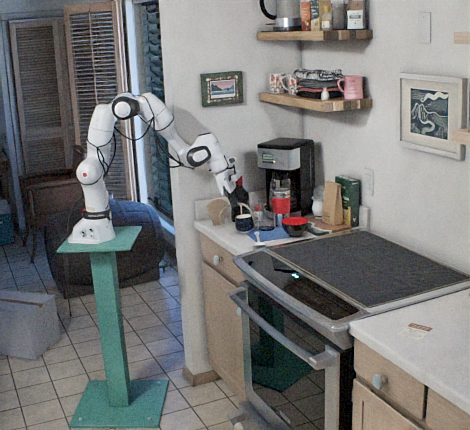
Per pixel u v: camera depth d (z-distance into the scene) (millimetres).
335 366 2138
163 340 4040
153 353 3879
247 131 3285
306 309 2206
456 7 2267
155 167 6046
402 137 2657
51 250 4773
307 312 2186
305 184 3211
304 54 3282
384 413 2002
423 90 2485
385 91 2737
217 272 3156
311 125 3339
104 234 3026
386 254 2635
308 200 3257
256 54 3203
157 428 3123
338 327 2069
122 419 3185
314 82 2875
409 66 2566
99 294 3122
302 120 3402
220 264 3090
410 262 2535
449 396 1668
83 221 3027
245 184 3352
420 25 2452
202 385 3503
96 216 3000
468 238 2420
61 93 6128
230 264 2976
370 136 2891
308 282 2403
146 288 4874
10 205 6391
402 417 1916
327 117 3188
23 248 5917
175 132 3038
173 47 3018
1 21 5765
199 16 3033
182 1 2981
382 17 2664
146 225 4797
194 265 3340
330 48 3059
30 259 5612
